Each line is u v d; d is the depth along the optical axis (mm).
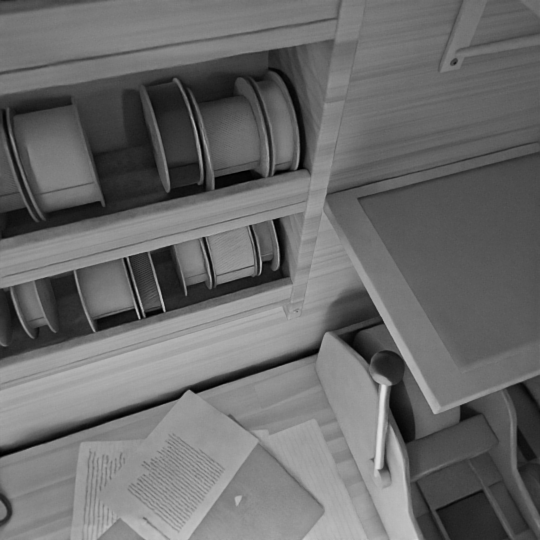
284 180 379
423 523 697
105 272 459
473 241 559
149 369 789
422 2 424
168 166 357
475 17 449
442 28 454
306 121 365
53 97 368
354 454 817
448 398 459
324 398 887
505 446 703
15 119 338
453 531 688
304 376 907
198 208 367
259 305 518
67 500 776
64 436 879
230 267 489
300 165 401
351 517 785
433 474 727
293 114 359
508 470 712
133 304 475
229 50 274
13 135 325
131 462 809
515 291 526
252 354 883
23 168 328
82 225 346
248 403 875
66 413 809
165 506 772
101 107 388
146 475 798
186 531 755
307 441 844
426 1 424
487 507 707
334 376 808
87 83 368
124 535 750
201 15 253
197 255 480
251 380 898
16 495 776
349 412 784
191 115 348
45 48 239
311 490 803
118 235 359
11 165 321
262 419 861
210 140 358
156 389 858
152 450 822
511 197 599
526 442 918
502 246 558
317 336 923
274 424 857
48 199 345
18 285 444
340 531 773
